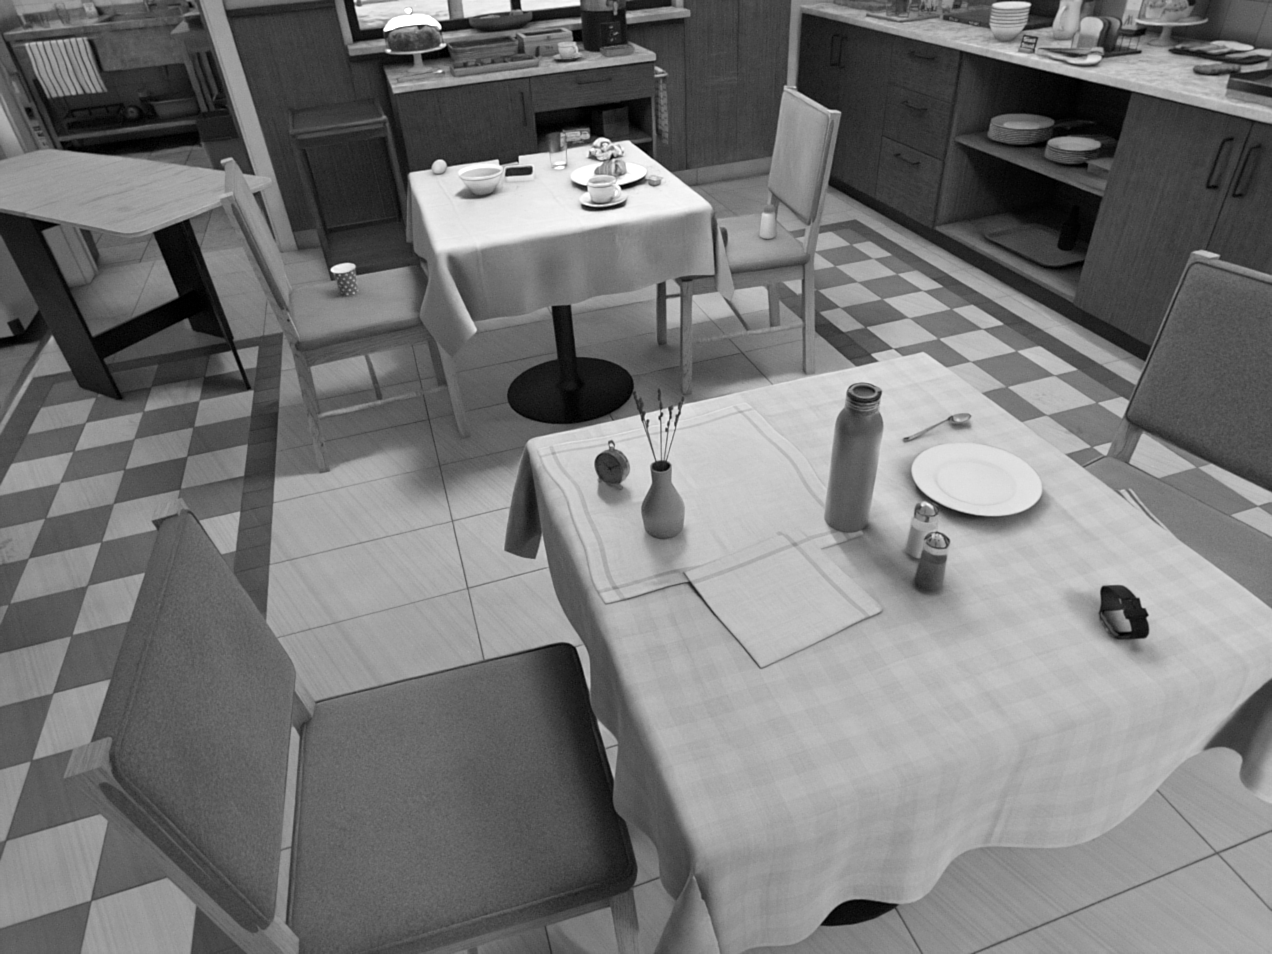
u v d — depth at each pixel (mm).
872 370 1586
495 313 2393
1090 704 943
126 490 2719
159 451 2902
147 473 2794
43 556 2464
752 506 1269
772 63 4706
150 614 920
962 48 3415
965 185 3808
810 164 2660
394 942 1044
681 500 1204
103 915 1573
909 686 980
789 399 1518
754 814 859
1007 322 3308
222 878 895
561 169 2796
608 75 3901
